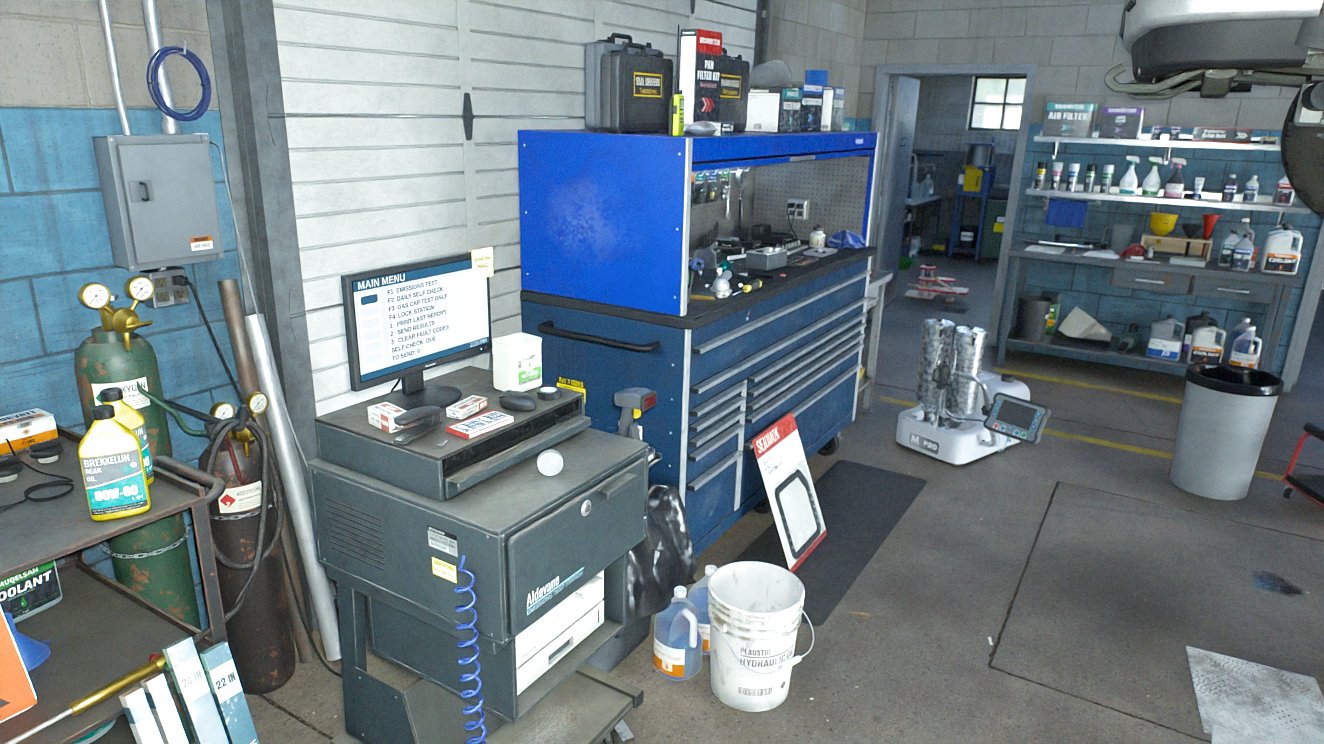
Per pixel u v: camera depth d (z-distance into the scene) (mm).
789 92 3317
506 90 3279
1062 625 3047
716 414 2948
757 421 3343
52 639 1948
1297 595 3282
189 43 2275
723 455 3117
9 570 1505
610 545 1993
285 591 2593
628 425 2185
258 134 2399
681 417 2777
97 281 2184
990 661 2843
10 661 1716
